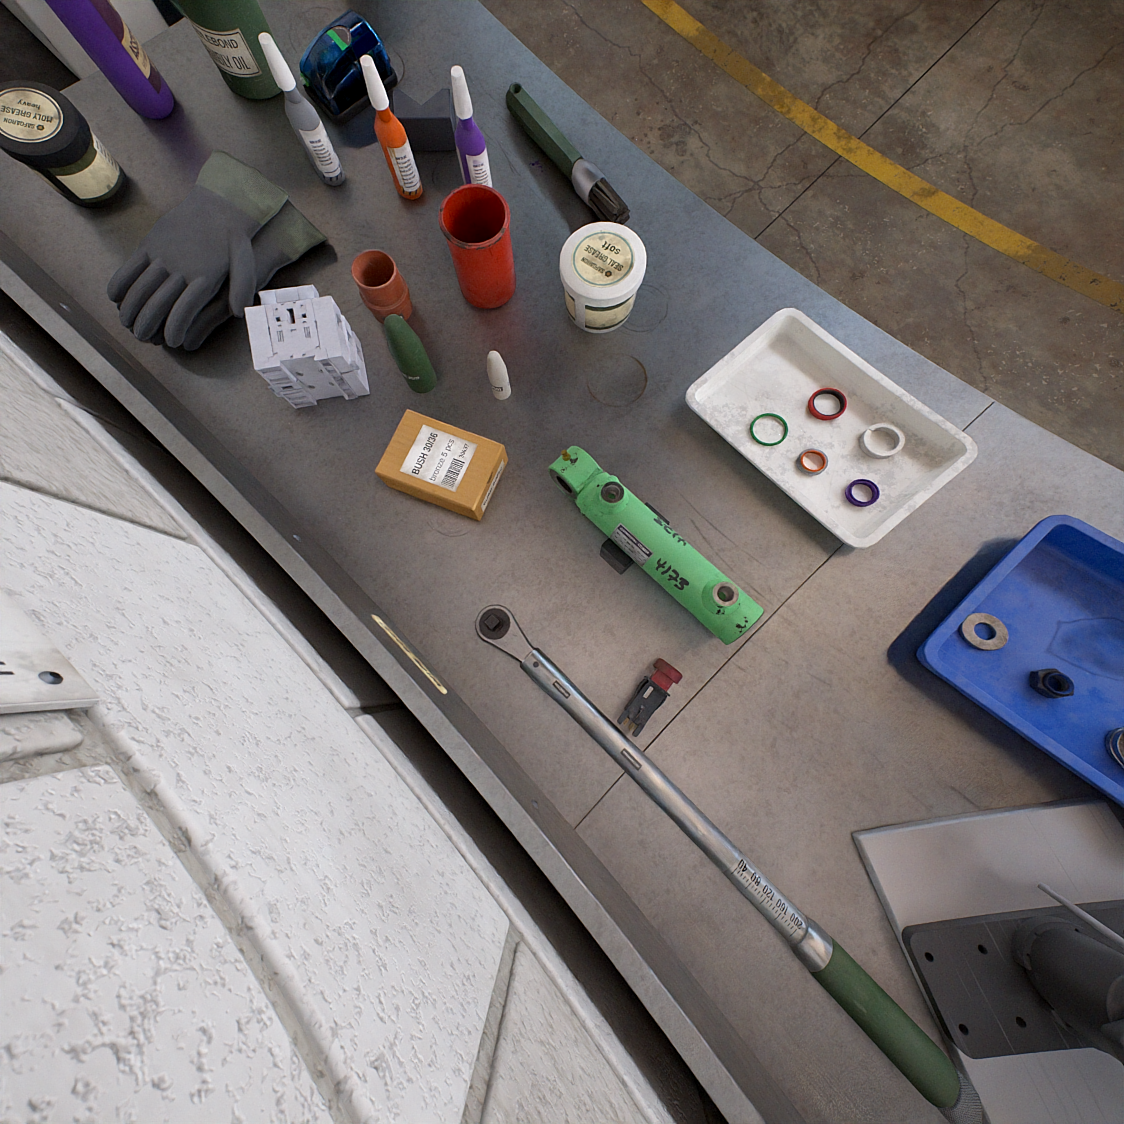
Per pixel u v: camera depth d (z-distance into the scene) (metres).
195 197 0.632
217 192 0.634
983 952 0.449
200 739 0.250
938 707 0.512
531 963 0.348
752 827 0.489
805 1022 0.456
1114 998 0.392
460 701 0.506
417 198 0.681
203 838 0.211
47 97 0.636
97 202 0.673
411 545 0.566
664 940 0.466
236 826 0.226
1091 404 1.534
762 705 0.514
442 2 0.748
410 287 0.651
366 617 0.463
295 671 0.385
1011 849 0.472
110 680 0.238
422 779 0.418
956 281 1.646
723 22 1.911
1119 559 0.515
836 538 0.555
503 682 0.526
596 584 0.550
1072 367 1.563
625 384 0.610
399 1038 0.217
